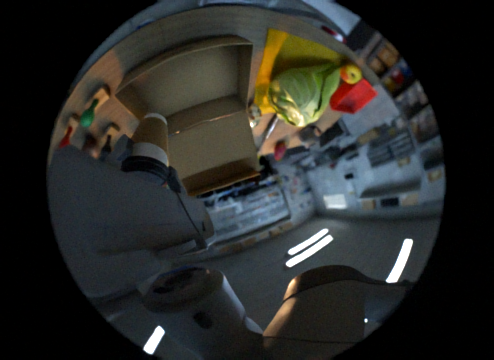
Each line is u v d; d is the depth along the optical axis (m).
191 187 0.264
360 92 0.244
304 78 0.138
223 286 0.064
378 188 1.221
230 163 0.266
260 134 0.486
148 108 0.152
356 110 0.339
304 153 2.084
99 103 0.054
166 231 0.075
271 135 0.528
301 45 0.106
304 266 1.444
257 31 0.080
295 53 0.130
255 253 2.618
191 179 0.256
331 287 0.051
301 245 2.076
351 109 0.359
